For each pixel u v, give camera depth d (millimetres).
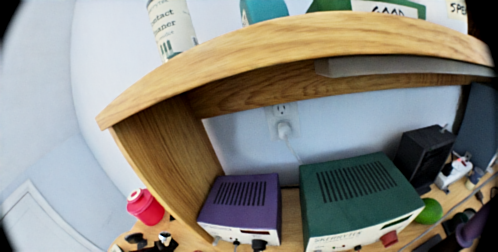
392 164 161
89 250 416
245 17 104
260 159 349
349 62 89
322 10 67
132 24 226
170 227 297
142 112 159
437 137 103
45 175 302
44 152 318
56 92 320
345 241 130
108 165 684
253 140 325
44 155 319
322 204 166
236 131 322
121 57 279
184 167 228
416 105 177
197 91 255
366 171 179
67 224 346
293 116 271
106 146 552
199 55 55
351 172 193
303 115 270
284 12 85
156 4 96
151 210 297
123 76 309
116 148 520
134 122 145
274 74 213
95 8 192
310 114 266
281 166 347
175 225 303
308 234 137
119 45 260
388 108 209
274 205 207
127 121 135
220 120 317
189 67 58
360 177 176
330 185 189
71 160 528
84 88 383
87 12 196
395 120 214
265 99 237
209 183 294
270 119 285
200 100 263
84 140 658
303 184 212
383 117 222
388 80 160
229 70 56
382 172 160
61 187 403
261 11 85
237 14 198
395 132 226
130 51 266
